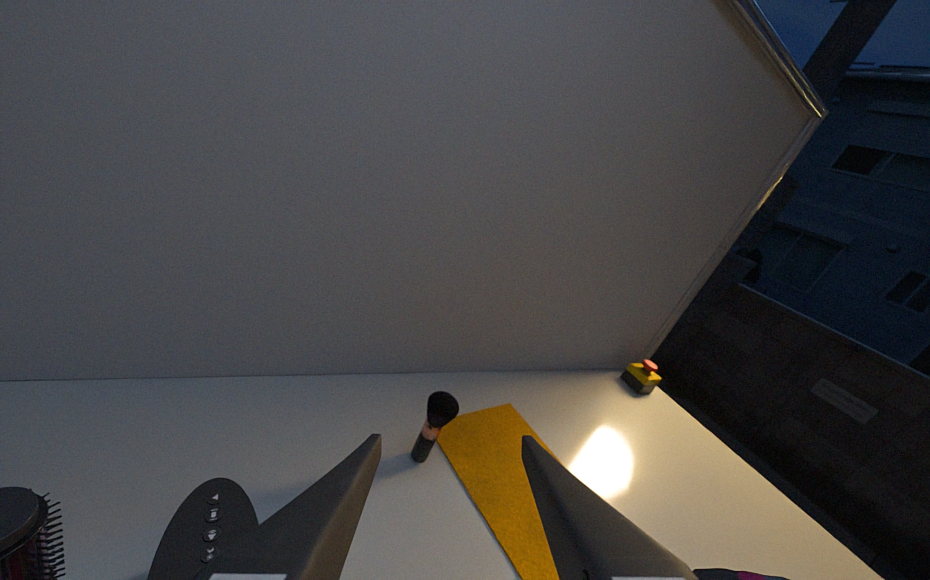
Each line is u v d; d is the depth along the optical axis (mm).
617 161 655
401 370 691
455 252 602
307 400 554
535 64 496
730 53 639
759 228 2753
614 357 1044
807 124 849
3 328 391
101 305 420
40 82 313
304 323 547
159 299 443
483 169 545
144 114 352
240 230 443
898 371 2211
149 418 441
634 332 1018
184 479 398
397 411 604
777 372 2687
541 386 841
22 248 364
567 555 80
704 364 3087
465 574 420
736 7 584
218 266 453
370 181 481
